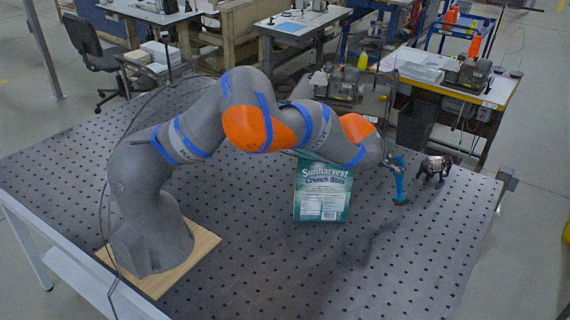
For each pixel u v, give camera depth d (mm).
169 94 2347
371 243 1440
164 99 2295
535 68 4996
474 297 2252
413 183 1726
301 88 2658
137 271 1256
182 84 2460
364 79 4601
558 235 2660
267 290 1268
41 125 3618
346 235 1469
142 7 3845
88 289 1963
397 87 2895
